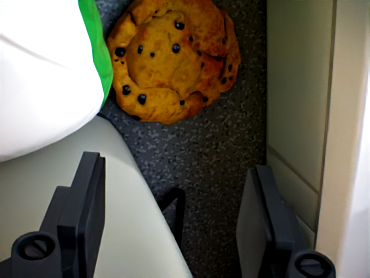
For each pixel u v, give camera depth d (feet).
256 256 0.412
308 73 0.953
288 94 1.055
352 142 0.720
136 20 0.896
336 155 0.772
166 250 0.622
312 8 0.876
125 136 1.074
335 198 0.809
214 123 1.158
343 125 0.730
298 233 0.424
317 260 0.375
